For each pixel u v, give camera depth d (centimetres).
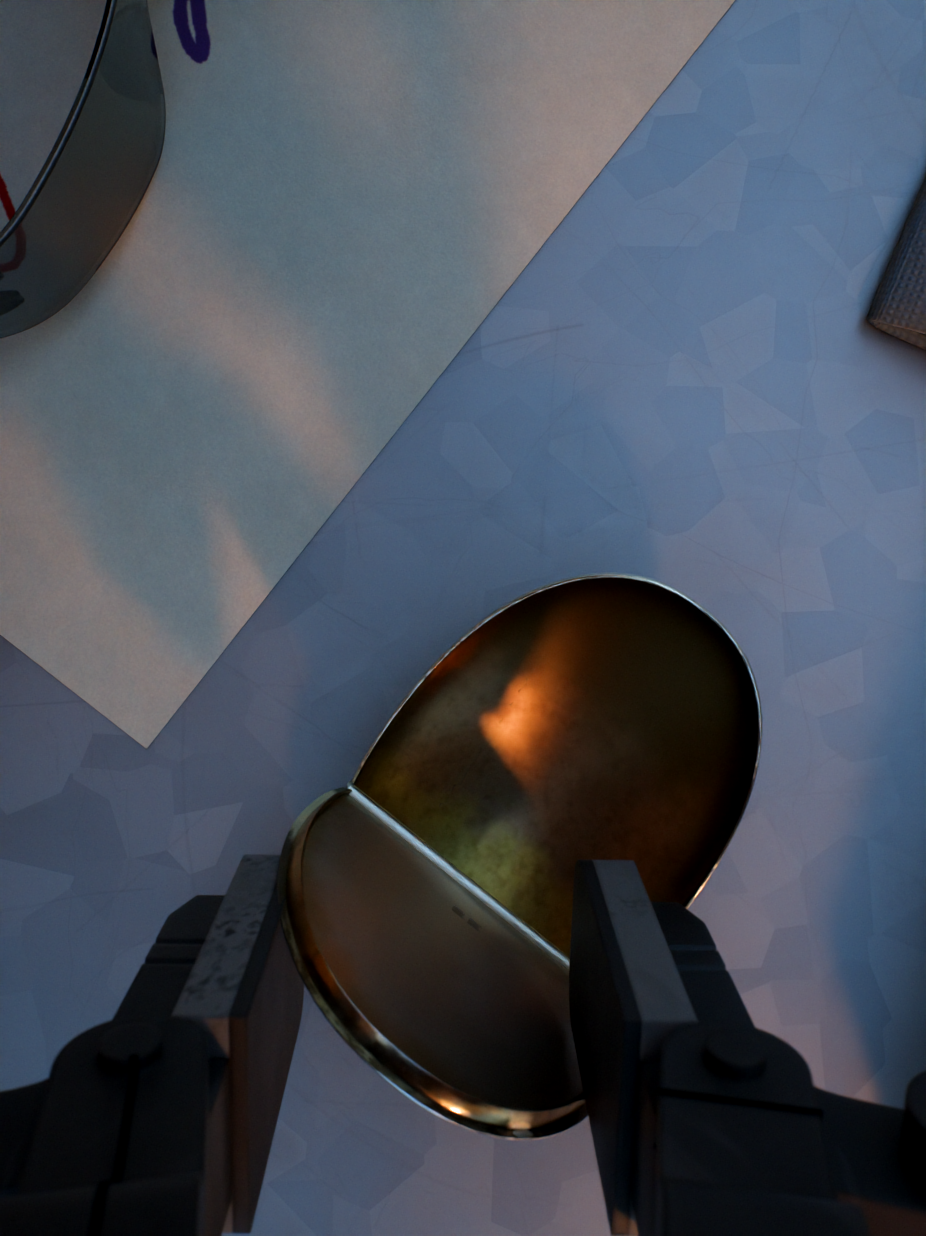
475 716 16.3
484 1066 11.3
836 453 17.6
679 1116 8.1
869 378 17.7
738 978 16.5
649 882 15.8
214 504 17.4
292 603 17.2
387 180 18.1
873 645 17.2
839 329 17.8
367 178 18.1
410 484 17.5
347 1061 16.3
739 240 18.0
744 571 17.3
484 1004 12.3
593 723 16.3
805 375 17.7
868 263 18.0
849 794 16.9
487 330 17.8
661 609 15.1
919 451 17.6
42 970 16.5
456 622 17.2
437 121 18.3
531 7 18.5
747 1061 8.5
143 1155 7.5
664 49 18.4
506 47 18.4
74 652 17.1
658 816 16.0
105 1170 7.3
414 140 18.2
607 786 16.4
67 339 17.7
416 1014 11.3
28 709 17.0
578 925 12.7
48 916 16.6
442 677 15.8
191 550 17.3
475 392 17.7
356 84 18.3
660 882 15.7
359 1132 16.2
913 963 16.5
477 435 17.6
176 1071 8.4
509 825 16.7
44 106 18.3
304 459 17.5
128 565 17.3
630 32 18.5
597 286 17.9
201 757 16.9
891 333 17.7
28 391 17.6
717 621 14.4
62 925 16.6
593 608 15.5
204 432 17.6
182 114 18.3
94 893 16.6
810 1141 7.8
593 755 16.5
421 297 17.9
